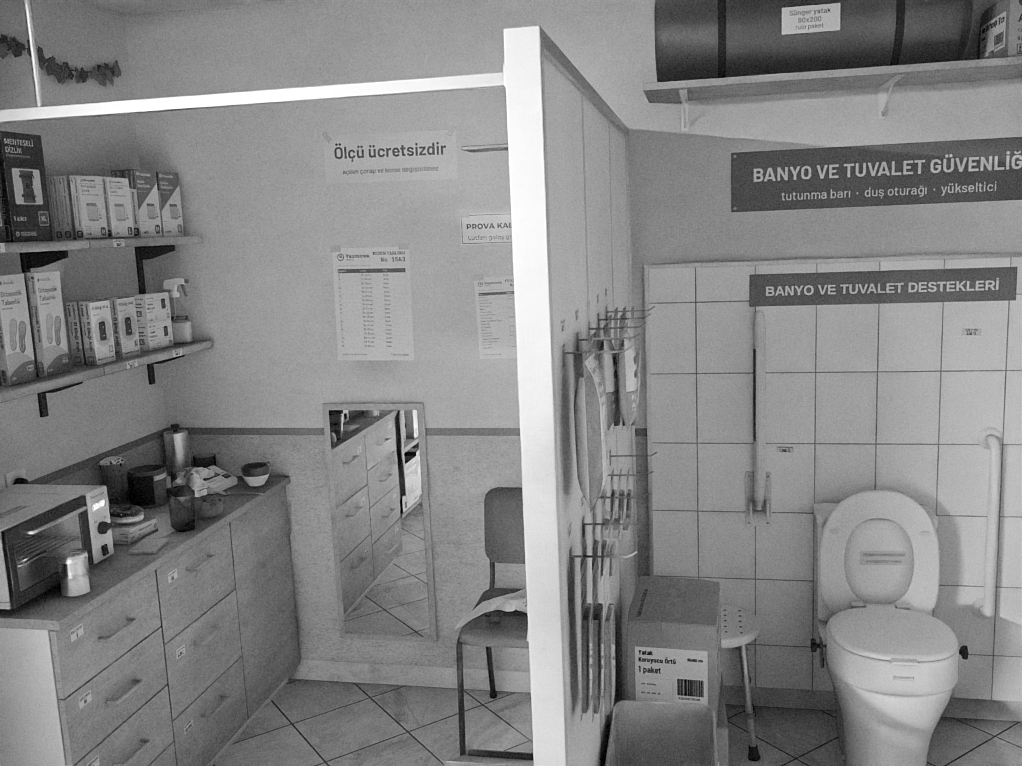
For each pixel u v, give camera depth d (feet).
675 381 10.918
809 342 10.551
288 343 11.850
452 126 10.982
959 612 10.727
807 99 10.186
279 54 11.247
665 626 8.502
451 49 10.840
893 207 10.199
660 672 8.585
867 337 10.421
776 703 11.392
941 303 10.212
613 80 10.547
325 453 12.004
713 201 10.555
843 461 10.697
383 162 11.216
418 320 11.465
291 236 11.603
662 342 10.872
